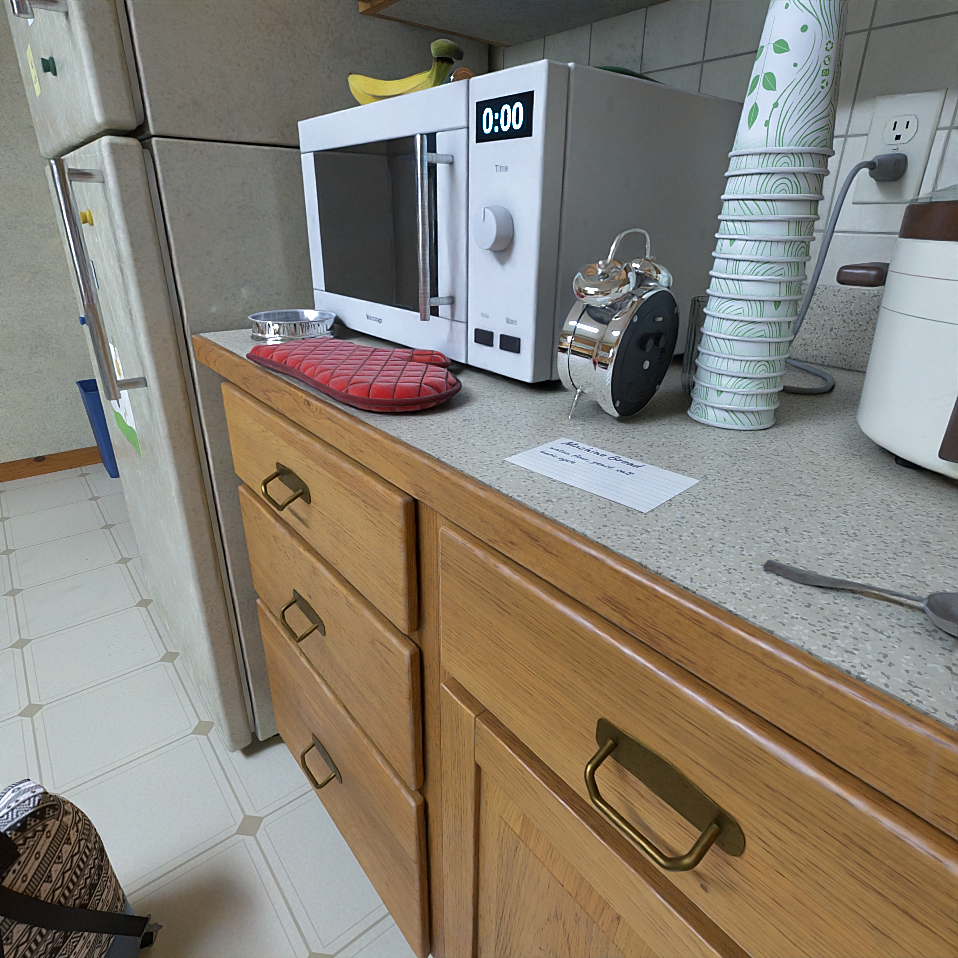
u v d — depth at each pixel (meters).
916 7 0.647
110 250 0.938
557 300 0.613
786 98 0.448
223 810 1.182
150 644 1.632
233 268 0.956
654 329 0.535
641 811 0.395
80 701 1.438
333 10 0.928
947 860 0.251
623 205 0.628
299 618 0.908
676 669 0.354
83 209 1.047
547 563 0.376
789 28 0.438
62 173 0.813
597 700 0.403
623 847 0.434
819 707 0.255
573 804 0.465
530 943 0.568
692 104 0.645
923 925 0.264
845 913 0.293
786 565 0.327
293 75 0.922
